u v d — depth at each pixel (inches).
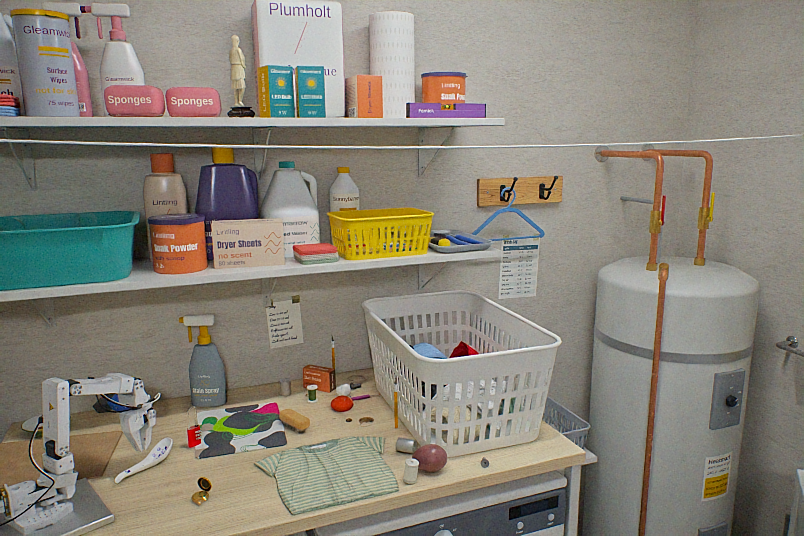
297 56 61.51
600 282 79.17
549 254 83.95
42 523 45.09
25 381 63.16
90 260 53.04
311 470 53.27
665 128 86.95
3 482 52.05
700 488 74.80
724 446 74.43
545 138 80.08
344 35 68.02
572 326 87.90
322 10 61.39
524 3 75.20
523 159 79.50
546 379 59.16
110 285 53.72
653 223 75.27
